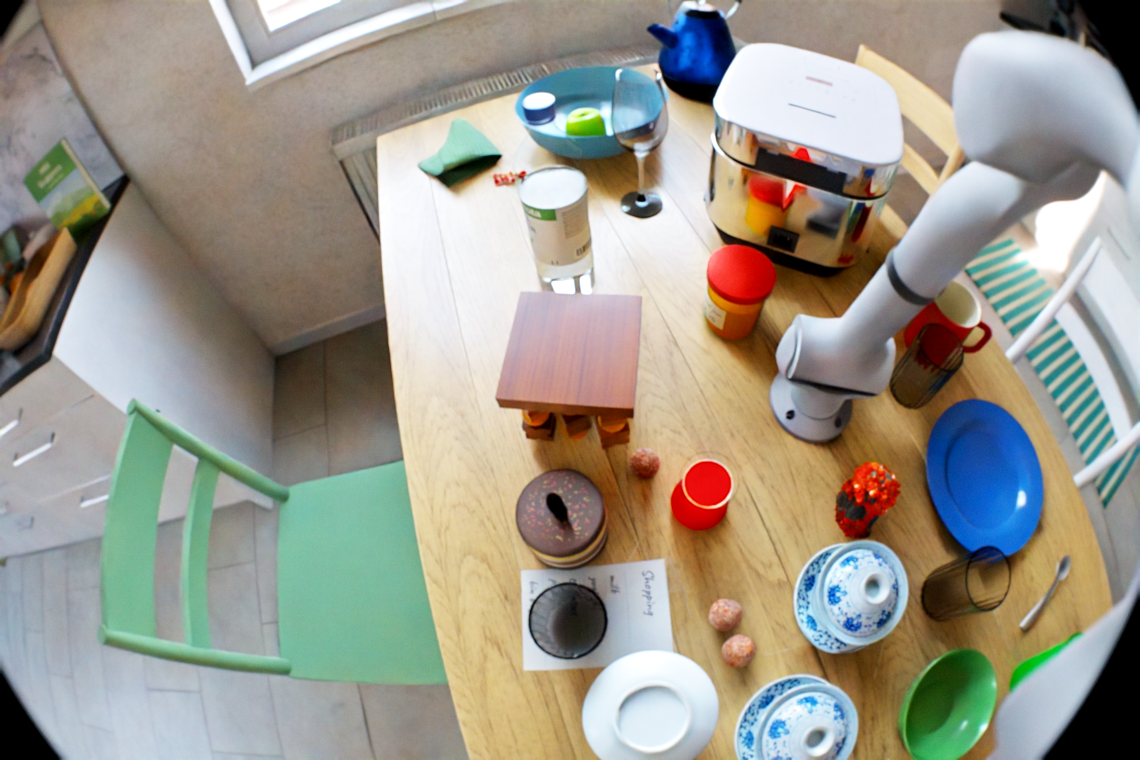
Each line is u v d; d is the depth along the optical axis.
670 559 0.476
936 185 0.837
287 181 1.188
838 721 0.295
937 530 0.431
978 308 0.472
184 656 0.484
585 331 0.495
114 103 0.792
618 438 0.531
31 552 1.284
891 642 0.379
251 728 0.963
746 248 0.565
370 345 1.649
